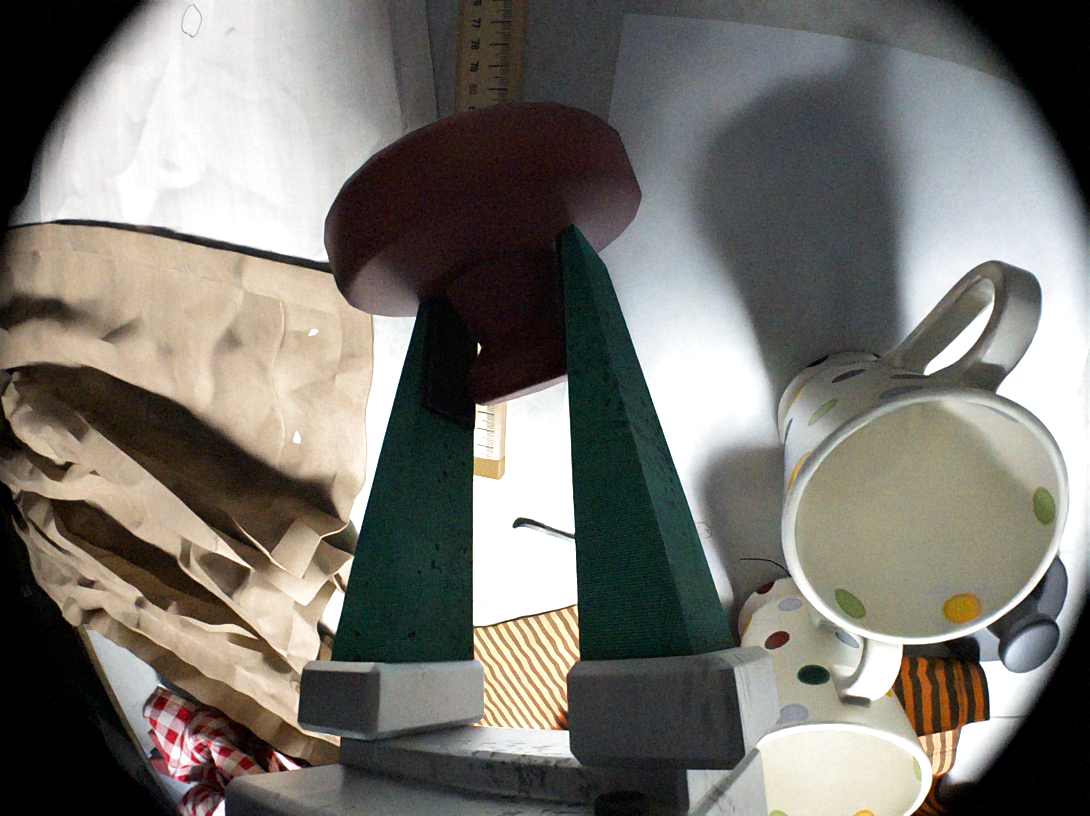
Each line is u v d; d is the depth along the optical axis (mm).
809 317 218
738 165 209
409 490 95
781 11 186
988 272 121
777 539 252
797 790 197
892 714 159
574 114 87
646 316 240
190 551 396
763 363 230
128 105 298
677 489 84
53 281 372
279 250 291
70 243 348
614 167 91
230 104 274
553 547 288
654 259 231
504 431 279
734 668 52
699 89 204
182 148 293
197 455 359
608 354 82
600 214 103
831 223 204
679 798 52
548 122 84
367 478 323
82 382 391
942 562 154
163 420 372
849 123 191
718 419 244
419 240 87
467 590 102
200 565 369
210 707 499
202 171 293
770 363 229
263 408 331
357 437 309
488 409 271
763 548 256
